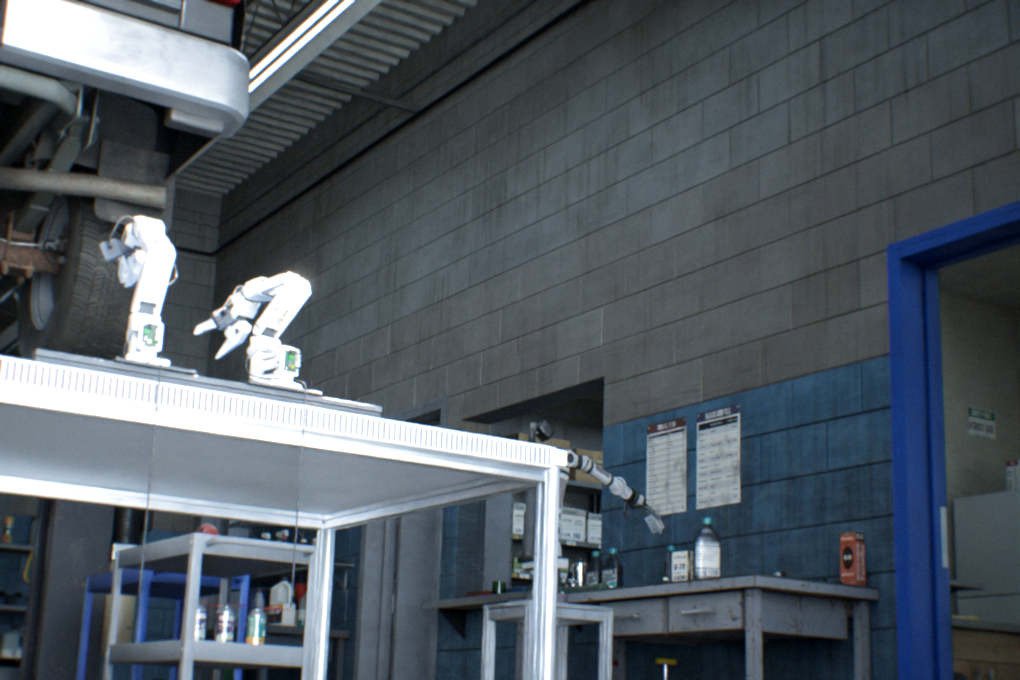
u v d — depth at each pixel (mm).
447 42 9658
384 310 9828
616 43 7895
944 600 5620
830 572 5917
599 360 7560
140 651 5361
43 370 2644
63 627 7130
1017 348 8747
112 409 2747
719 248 6858
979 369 8553
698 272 6967
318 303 10799
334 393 10308
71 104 4293
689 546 6704
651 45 7606
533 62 8633
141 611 5968
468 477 3469
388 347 9693
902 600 5555
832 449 6016
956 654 7182
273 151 11999
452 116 9420
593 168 7895
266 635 9228
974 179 5594
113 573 5730
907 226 5853
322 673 4088
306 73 10541
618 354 7423
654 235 7318
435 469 3380
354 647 9426
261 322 3020
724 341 6720
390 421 3011
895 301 5828
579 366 7711
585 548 11084
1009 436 8586
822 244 6262
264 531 10996
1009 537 7814
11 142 4780
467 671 8192
